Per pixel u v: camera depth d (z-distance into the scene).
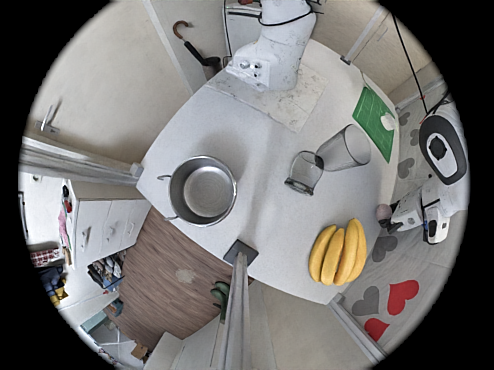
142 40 0.309
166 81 0.733
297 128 0.287
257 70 0.258
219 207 0.280
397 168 0.288
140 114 0.736
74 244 0.267
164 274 1.000
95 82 0.261
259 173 0.288
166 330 0.888
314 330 0.243
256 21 0.445
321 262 0.234
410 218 0.125
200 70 0.855
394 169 0.290
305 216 0.279
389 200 0.280
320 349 0.146
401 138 0.287
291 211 0.280
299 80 0.304
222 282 0.985
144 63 0.460
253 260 0.259
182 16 0.304
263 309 0.587
